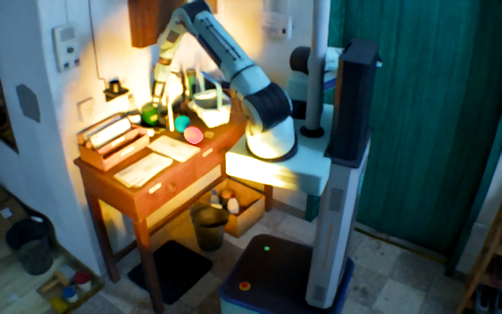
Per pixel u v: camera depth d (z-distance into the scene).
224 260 2.325
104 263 2.103
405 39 1.913
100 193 1.749
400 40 1.931
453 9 1.693
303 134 1.444
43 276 2.143
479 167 1.943
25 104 1.755
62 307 1.927
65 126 1.660
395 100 2.091
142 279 2.177
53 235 2.313
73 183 1.788
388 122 2.170
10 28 1.574
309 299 1.700
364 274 2.213
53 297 2.013
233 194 2.553
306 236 2.495
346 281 1.850
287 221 2.616
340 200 1.389
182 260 2.313
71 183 1.789
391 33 1.943
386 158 2.271
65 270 2.159
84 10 1.549
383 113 2.165
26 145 1.962
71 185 1.798
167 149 1.800
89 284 2.067
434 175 2.130
